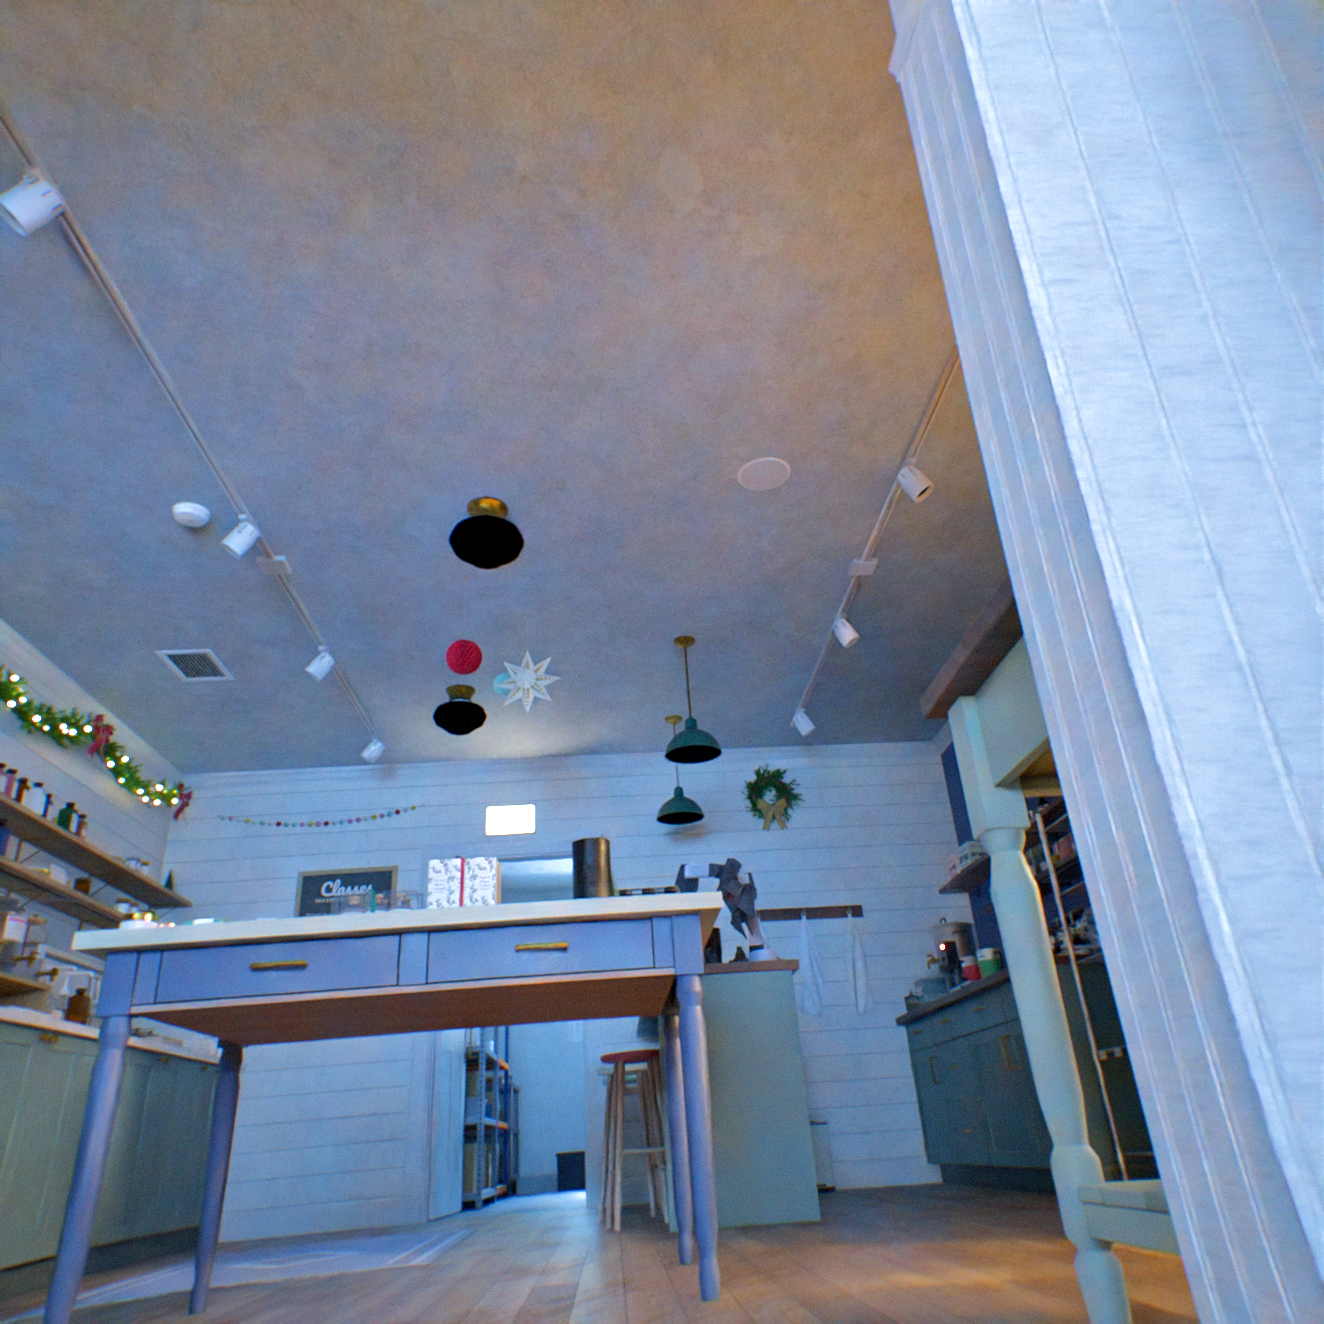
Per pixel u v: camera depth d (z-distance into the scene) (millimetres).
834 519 4482
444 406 3648
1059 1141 1288
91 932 2232
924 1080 6098
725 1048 4054
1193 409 789
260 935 2246
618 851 6778
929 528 4607
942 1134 5817
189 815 6734
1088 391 792
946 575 5014
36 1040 3982
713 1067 4022
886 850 6886
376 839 6728
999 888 1414
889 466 4153
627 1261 2898
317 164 2760
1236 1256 601
